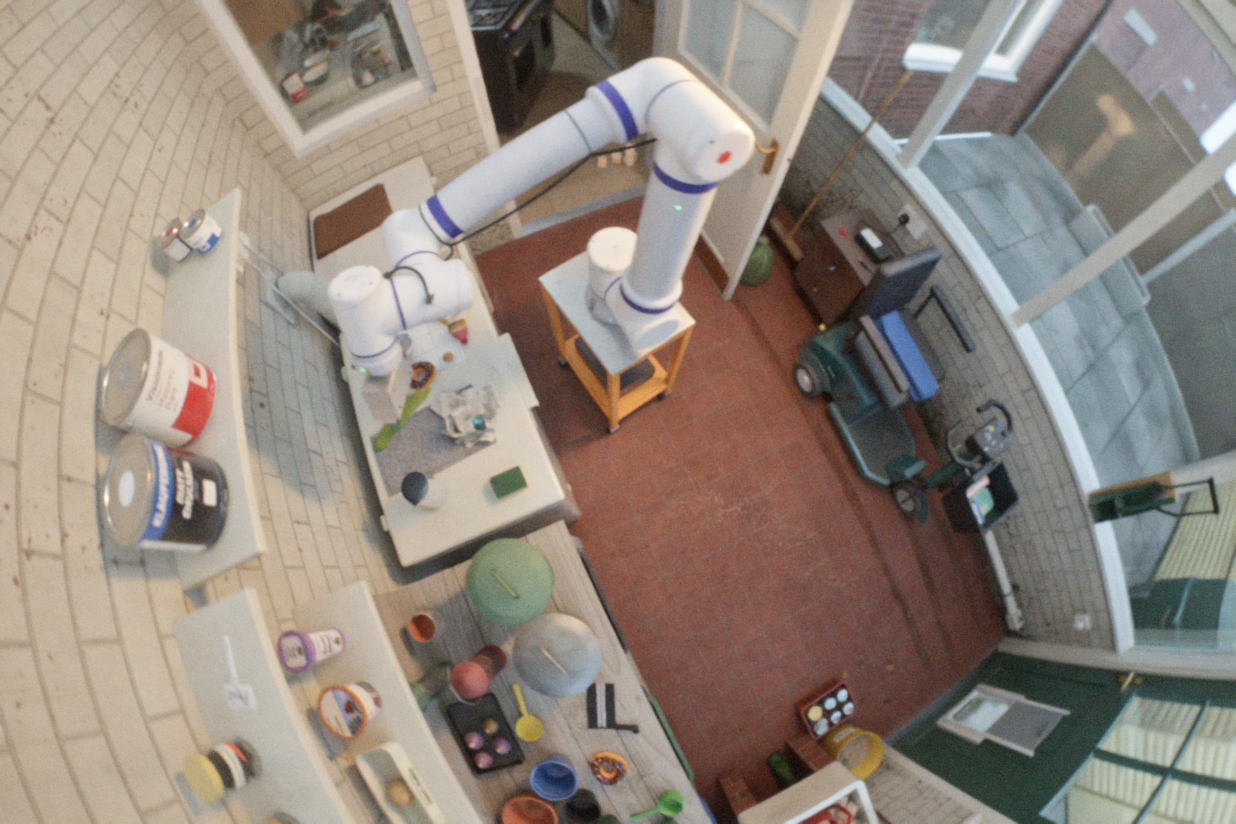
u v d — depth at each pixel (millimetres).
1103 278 2493
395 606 1128
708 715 1834
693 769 1763
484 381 1331
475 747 1002
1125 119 1560
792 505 2074
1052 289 1112
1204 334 1610
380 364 767
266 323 1043
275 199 1263
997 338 1468
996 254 2503
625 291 1109
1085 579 1236
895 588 1959
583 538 2047
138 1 345
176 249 594
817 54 914
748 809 1345
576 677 920
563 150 715
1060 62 1829
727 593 1978
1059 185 2727
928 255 1377
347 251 1471
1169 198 488
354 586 755
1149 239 1937
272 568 742
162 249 576
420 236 751
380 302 685
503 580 965
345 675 710
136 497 360
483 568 981
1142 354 2341
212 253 632
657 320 1163
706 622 1947
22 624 170
